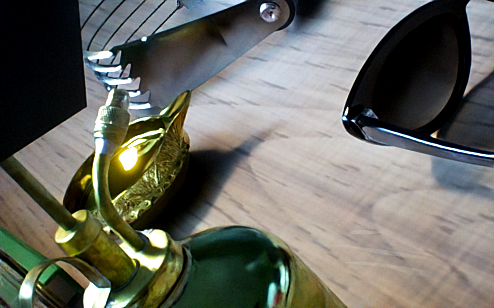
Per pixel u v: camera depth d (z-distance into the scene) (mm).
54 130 738
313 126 543
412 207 455
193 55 632
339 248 466
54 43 81
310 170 519
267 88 597
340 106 540
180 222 559
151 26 756
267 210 518
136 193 547
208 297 377
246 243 394
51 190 678
